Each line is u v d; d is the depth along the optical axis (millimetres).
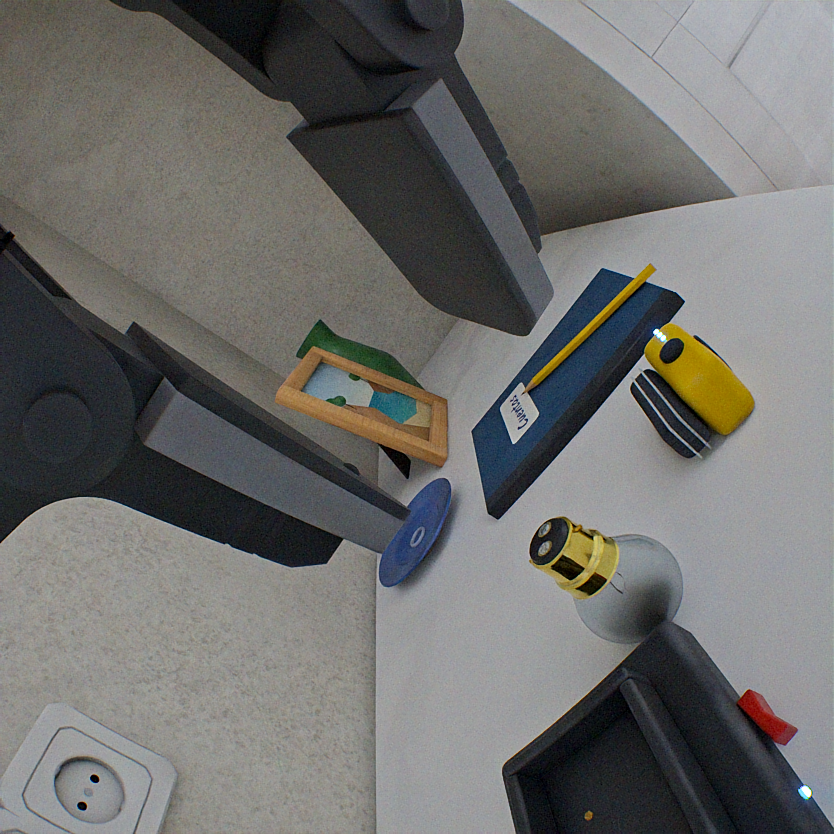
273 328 978
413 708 306
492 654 272
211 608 360
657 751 109
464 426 566
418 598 408
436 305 78
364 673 403
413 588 429
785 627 129
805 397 170
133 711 237
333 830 242
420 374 997
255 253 928
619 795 122
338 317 980
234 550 444
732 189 370
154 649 289
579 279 498
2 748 159
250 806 228
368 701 373
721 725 110
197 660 306
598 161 511
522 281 59
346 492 52
